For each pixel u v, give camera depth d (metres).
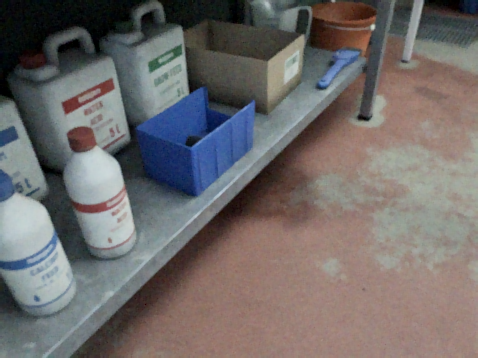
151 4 1.016
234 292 0.952
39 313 0.641
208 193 0.884
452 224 1.114
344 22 1.667
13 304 0.670
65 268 0.643
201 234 1.101
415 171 1.303
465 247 1.048
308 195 1.220
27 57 0.791
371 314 0.900
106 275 0.714
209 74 1.165
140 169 0.957
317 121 1.560
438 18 2.503
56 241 0.615
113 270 0.722
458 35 2.255
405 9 2.631
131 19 0.961
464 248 1.045
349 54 1.407
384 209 1.166
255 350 0.839
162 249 0.765
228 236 1.093
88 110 0.888
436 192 1.220
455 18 2.496
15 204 0.552
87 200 0.652
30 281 0.596
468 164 1.327
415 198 1.201
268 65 1.059
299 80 1.290
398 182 1.261
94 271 0.721
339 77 1.335
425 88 1.763
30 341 0.618
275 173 1.308
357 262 1.016
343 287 0.958
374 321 0.886
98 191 0.647
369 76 1.456
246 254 1.043
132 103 1.048
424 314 0.898
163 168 0.878
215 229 1.115
